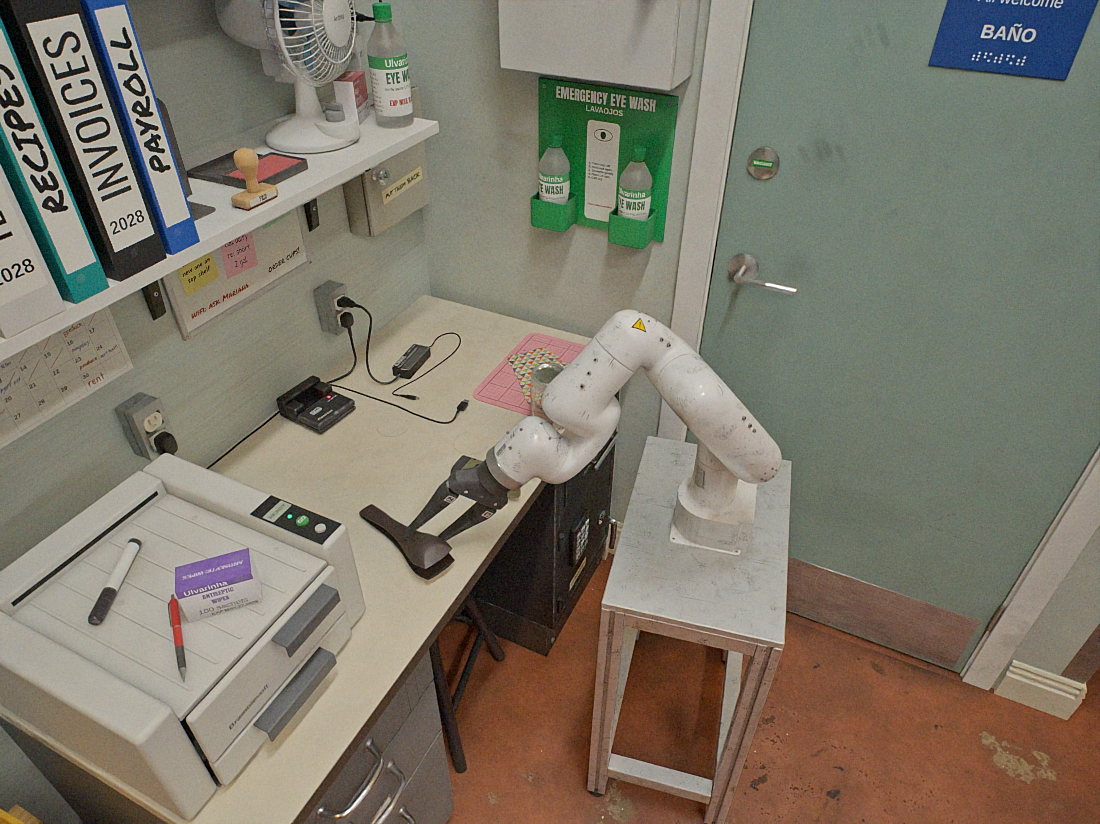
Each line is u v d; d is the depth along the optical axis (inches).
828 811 65.81
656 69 50.91
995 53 46.28
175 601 38.09
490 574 73.66
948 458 63.27
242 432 59.40
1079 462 58.51
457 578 48.47
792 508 73.73
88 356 45.40
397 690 43.24
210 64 47.57
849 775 68.33
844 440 66.76
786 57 51.62
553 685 75.24
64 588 39.19
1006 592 68.24
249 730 37.66
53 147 31.03
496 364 67.71
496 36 59.93
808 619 81.75
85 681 33.75
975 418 60.23
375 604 46.81
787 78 52.33
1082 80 45.26
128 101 32.39
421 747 52.85
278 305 59.07
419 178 66.95
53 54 29.13
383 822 46.07
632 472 80.65
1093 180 47.83
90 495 48.46
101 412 47.49
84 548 40.62
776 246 59.48
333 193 61.18
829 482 70.03
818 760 69.40
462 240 73.08
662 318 67.98
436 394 64.08
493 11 58.88
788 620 81.62
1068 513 60.71
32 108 28.99
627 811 65.68
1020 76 46.48
